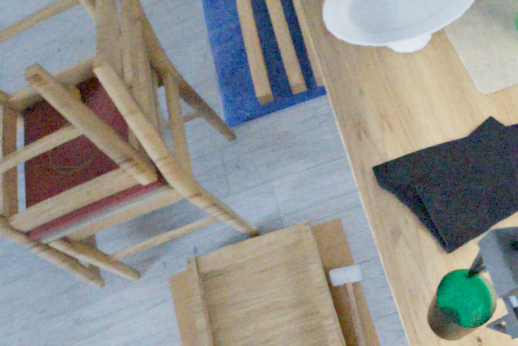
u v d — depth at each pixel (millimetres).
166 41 1744
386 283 1561
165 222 1584
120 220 1187
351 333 1519
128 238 1568
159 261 1555
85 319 1505
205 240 1574
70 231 1109
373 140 844
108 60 739
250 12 1723
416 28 775
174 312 1520
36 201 1069
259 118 1671
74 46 1740
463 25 898
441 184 824
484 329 779
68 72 1088
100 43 742
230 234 1581
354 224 1600
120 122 1114
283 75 1711
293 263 1511
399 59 881
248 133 1661
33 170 1088
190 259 1480
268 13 1773
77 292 1523
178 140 1189
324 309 1438
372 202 819
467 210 812
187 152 1231
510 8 911
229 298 1479
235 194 1611
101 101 1123
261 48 1736
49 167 1082
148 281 1539
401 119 854
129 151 967
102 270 1542
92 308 1514
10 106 1079
